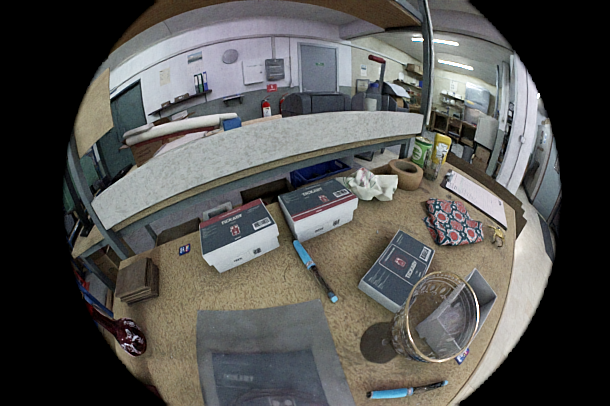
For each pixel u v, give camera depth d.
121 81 0.752
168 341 0.119
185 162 0.287
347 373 0.124
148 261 0.200
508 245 0.208
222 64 1.832
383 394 0.079
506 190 0.527
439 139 0.472
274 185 1.341
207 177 0.334
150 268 0.195
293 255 0.286
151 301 0.166
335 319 0.192
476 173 0.678
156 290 0.182
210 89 1.813
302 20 1.871
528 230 0.845
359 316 0.192
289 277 0.251
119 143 1.354
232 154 0.341
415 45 2.361
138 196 0.240
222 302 0.205
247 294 0.222
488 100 2.235
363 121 0.479
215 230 0.251
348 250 0.290
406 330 0.065
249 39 1.763
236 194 1.853
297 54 2.321
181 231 0.970
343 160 1.762
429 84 0.536
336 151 0.530
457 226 0.281
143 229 1.325
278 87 2.569
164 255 0.261
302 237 0.302
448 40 1.303
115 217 0.204
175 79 1.515
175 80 1.526
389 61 3.221
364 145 0.579
